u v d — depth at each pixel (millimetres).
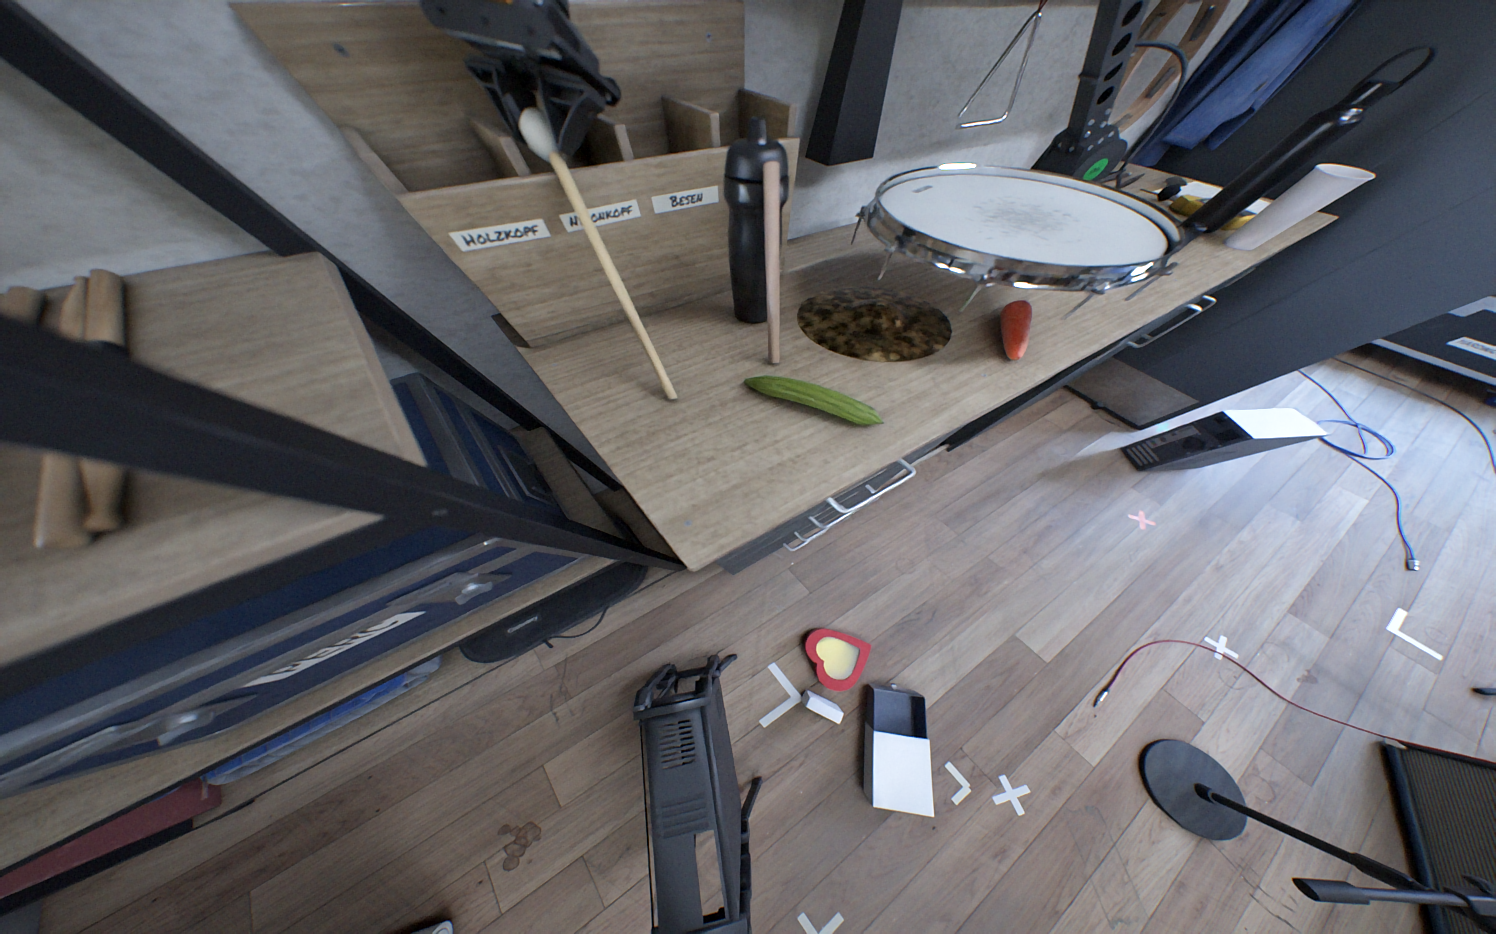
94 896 729
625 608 1072
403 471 198
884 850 797
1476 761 810
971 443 1474
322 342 269
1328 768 901
